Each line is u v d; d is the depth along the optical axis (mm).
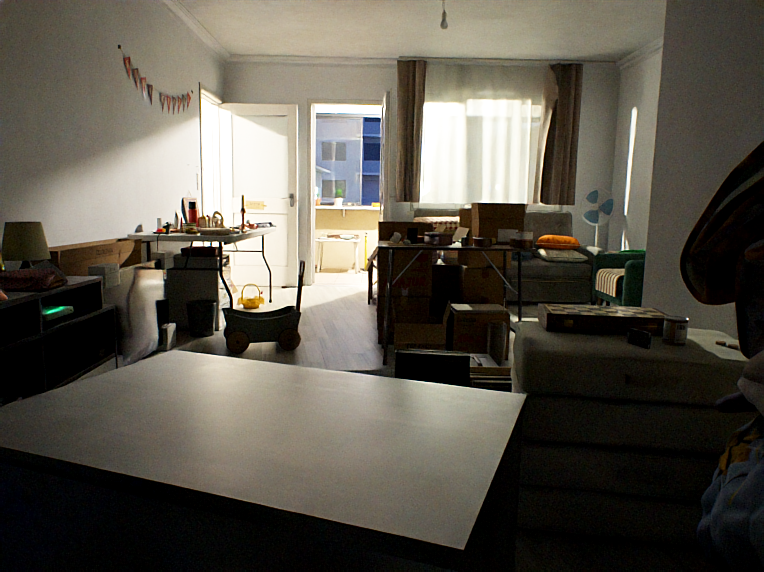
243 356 3752
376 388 1144
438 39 5771
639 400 1681
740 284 957
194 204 4706
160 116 4717
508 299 5834
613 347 1740
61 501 816
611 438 1700
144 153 4401
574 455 1730
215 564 733
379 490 736
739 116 2050
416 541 630
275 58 6559
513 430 958
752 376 681
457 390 1141
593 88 6713
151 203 4557
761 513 763
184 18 5149
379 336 4133
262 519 699
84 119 3482
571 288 5824
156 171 4651
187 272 4407
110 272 2990
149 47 4463
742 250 935
